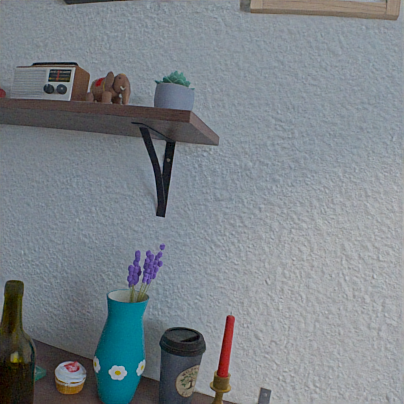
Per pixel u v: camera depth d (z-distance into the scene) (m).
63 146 0.890
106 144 0.857
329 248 0.716
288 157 0.741
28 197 0.917
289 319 0.735
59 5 0.907
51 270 0.893
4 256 0.936
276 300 0.742
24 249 0.917
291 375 0.731
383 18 0.688
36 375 0.690
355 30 0.709
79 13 0.888
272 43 0.754
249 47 0.768
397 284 0.681
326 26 0.725
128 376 0.649
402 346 0.675
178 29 0.813
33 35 0.927
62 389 0.667
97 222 0.860
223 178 0.778
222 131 0.780
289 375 0.732
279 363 0.738
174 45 0.815
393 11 0.668
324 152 0.722
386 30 0.692
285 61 0.746
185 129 0.635
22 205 0.922
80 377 0.683
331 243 0.715
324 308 0.717
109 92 0.685
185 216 0.800
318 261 0.721
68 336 0.877
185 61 0.807
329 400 0.709
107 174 0.855
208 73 0.791
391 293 0.683
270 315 0.745
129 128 0.720
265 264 0.750
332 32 0.721
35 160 0.913
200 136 0.687
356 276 0.702
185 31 0.808
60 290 0.885
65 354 0.830
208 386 0.778
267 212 0.750
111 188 0.852
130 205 0.837
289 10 0.728
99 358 0.652
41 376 0.705
